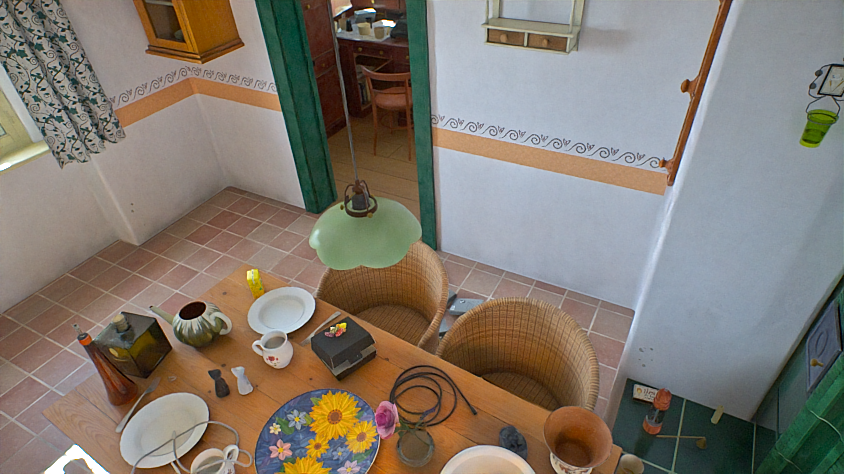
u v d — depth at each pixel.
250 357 1.801
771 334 1.661
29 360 2.835
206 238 3.616
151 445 1.554
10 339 2.960
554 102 2.437
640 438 1.873
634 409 1.964
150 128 3.422
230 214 3.831
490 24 2.247
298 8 3.037
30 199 3.095
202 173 3.888
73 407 1.677
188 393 1.665
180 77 3.515
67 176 3.241
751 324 1.674
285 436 1.535
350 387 1.687
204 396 1.685
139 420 1.602
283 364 1.734
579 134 2.471
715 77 1.311
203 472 1.449
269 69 3.189
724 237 1.544
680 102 2.176
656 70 2.148
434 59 2.605
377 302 2.424
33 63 2.619
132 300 3.163
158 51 3.073
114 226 3.579
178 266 3.393
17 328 3.026
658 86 2.180
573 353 1.835
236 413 1.631
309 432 1.553
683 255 1.643
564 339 1.862
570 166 2.592
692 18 1.983
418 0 2.438
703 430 1.889
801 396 1.526
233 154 3.878
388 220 1.179
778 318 1.617
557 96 2.413
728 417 1.925
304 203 3.770
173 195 3.717
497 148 2.735
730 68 1.283
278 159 3.661
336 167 4.300
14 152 2.945
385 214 1.189
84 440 1.584
